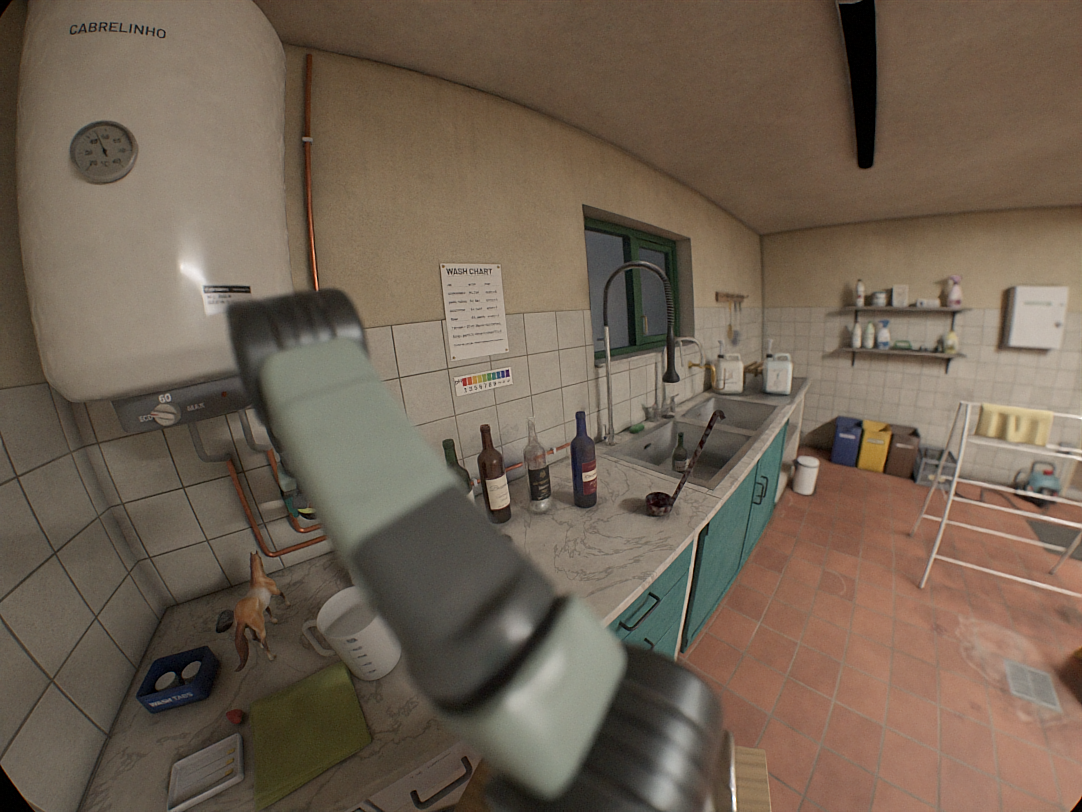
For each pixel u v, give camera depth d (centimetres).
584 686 11.8
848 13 38.5
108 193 17.7
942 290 168.2
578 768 10.0
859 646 90.8
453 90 77.3
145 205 20.8
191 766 19.9
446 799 36.0
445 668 10.3
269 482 62.4
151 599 41.3
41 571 19.7
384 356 78.9
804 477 206.1
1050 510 104.8
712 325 209.9
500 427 106.0
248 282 34.0
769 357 185.1
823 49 55.7
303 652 43.0
